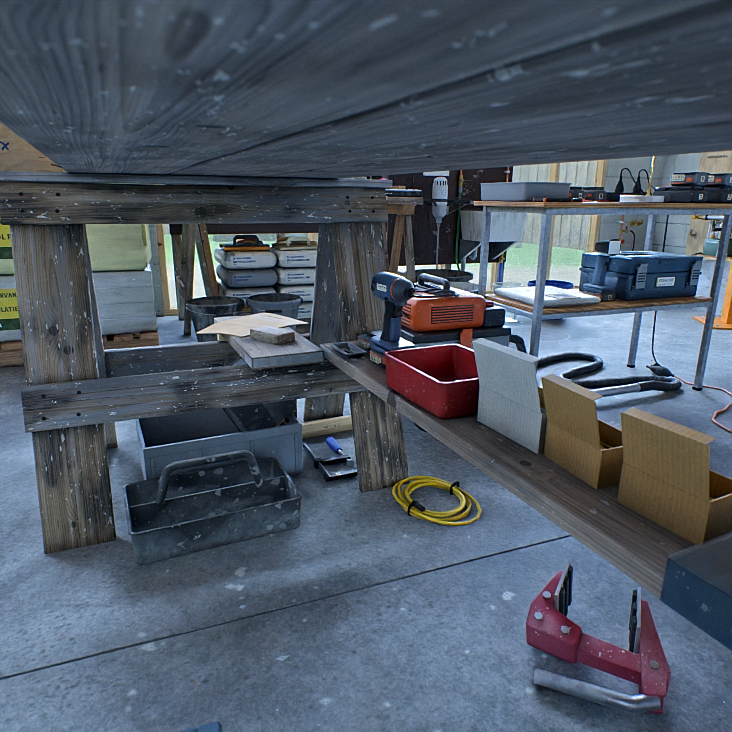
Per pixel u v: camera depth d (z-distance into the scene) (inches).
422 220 174.03
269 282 139.85
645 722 36.26
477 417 41.32
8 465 69.79
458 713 36.76
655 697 36.20
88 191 54.52
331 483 66.18
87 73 10.02
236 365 58.98
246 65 9.29
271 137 20.48
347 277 64.72
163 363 71.71
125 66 9.45
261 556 52.61
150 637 42.83
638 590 40.90
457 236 177.98
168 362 71.88
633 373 109.44
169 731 35.33
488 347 37.71
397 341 54.34
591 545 28.20
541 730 35.64
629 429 28.45
